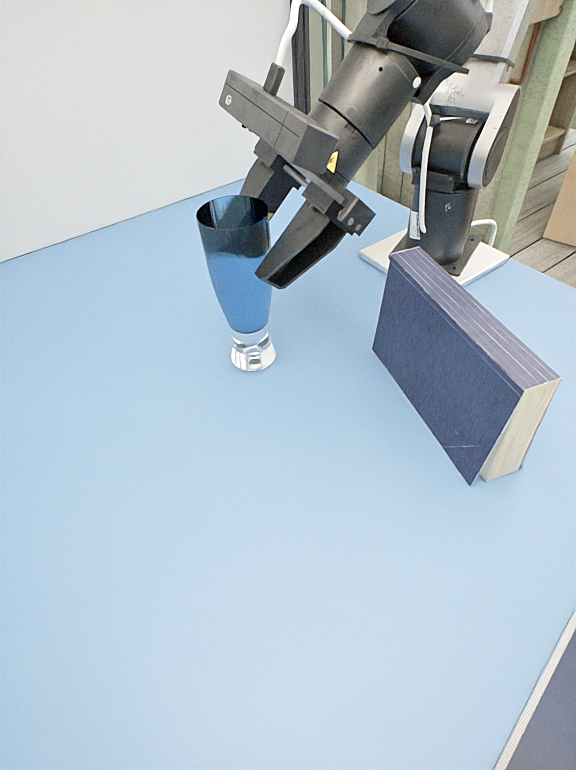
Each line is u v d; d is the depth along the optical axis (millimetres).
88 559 363
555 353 488
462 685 298
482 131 473
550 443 414
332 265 615
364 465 408
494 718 286
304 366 492
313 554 357
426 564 348
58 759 283
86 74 592
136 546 368
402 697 295
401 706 292
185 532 374
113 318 561
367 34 346
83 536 376
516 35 459
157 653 317
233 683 304
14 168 603
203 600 338
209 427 444
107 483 408
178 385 482
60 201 654
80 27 565
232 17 654
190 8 619
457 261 582
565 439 416
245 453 422
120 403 469
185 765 278
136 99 639
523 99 1505
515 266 593
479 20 350
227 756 280
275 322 542
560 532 360
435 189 523
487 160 479
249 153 780
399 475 399
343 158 371
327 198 355
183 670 310
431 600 331
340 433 432
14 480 414
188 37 635
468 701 292
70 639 326
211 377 488
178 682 306
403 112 1900
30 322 562
